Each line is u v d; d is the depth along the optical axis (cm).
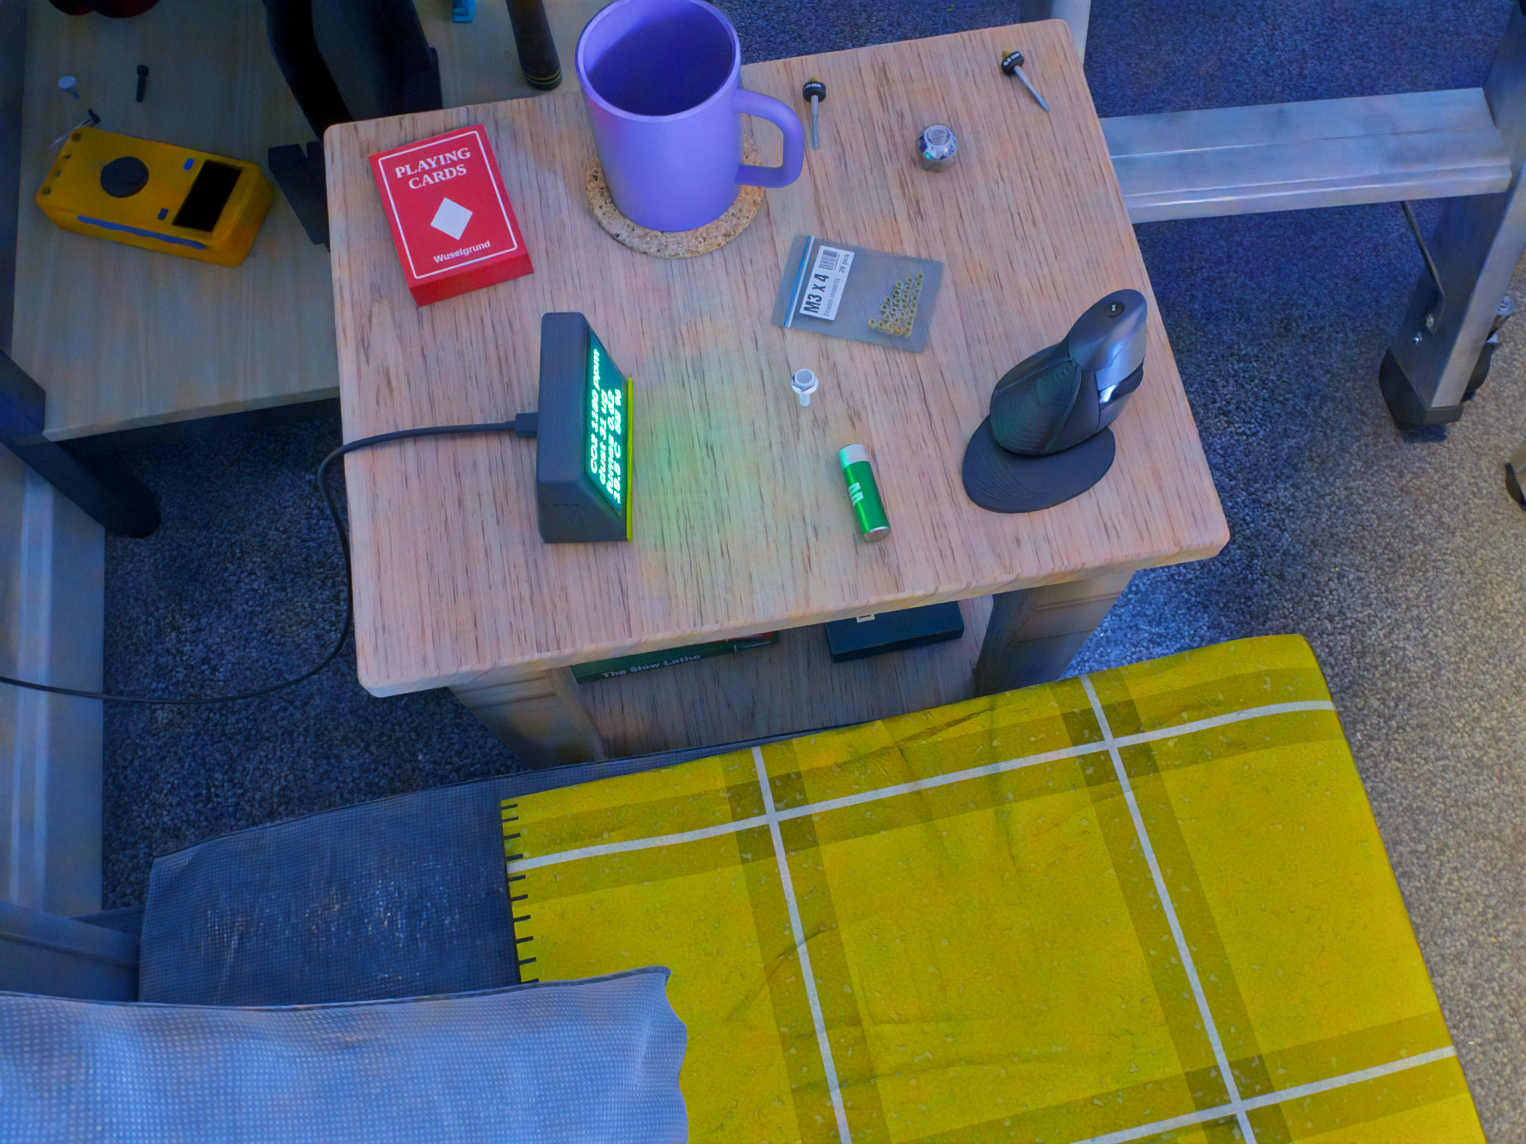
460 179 74.8
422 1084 54.4
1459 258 118.0
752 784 77.3
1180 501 69.2
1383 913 75.8
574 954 71.4
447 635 67.2
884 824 76.1
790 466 70.3
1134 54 150.0
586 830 74.9
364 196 76.8
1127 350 65.4
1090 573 68.9
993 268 74.5
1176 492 69.4
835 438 70.8
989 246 75.0
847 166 77.1
